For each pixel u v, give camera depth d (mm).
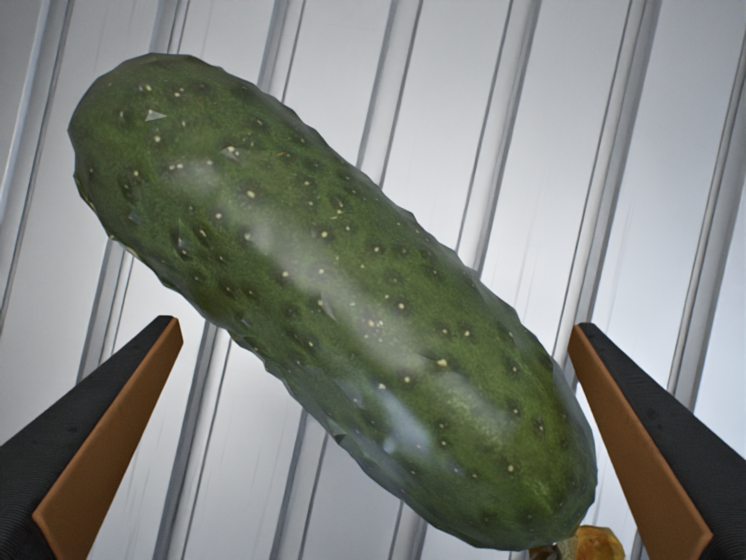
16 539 68
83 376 189
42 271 188
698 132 182
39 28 189
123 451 93
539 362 107
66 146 188
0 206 189
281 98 198
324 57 186
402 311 96
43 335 187
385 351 96
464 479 97
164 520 187
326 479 185
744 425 181
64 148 188
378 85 190
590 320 183
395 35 197
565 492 98
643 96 183
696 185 182
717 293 182
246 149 99
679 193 182
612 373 99
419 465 100
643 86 183
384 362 96
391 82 197
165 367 110
